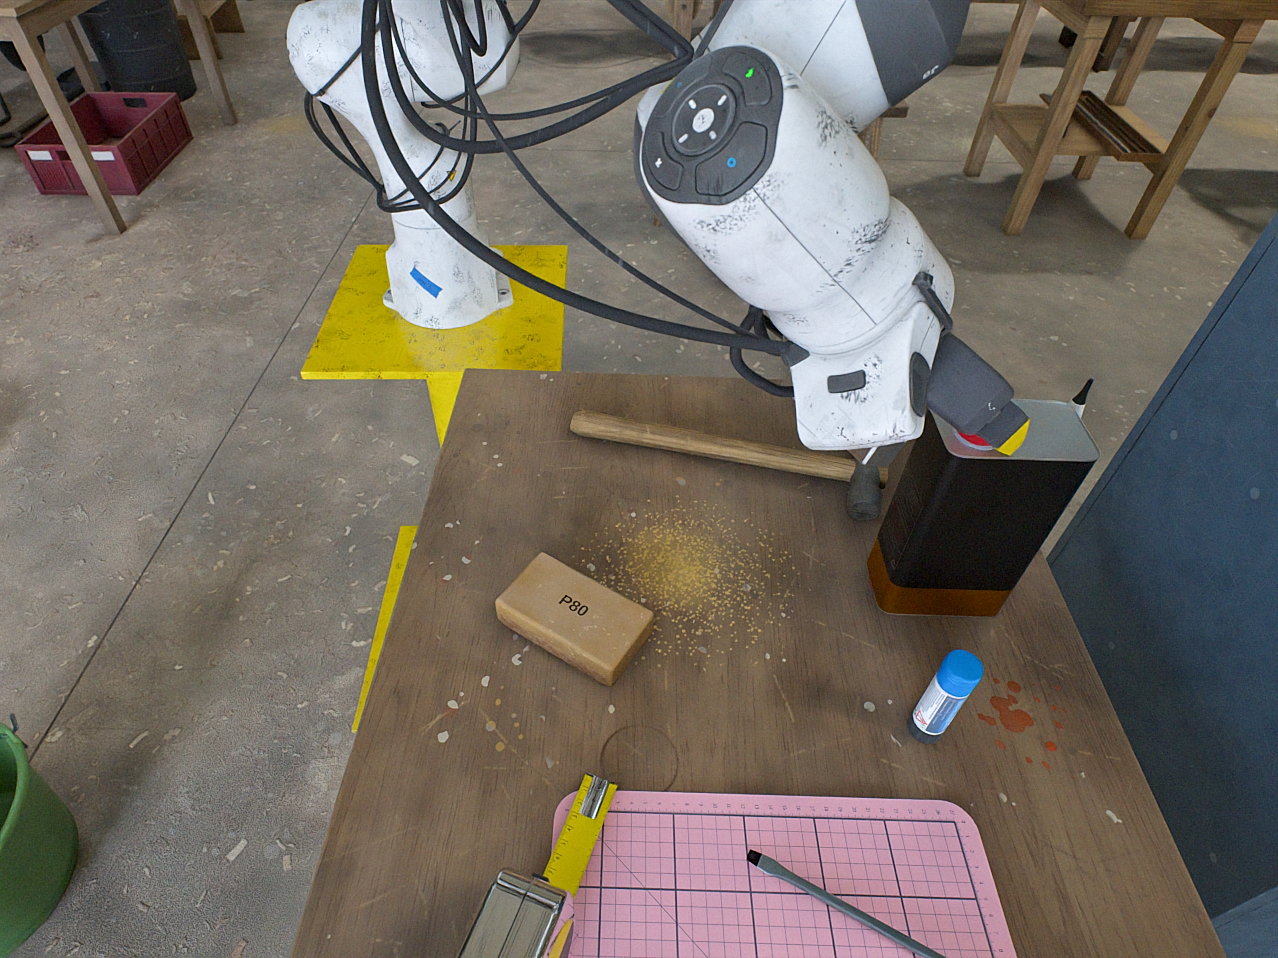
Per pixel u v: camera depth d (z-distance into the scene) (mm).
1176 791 780
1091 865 522
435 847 526
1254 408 701
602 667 596
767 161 304
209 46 3416
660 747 579
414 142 896
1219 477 740
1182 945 489
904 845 527
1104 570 912
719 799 548
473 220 1004
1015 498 559
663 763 570
